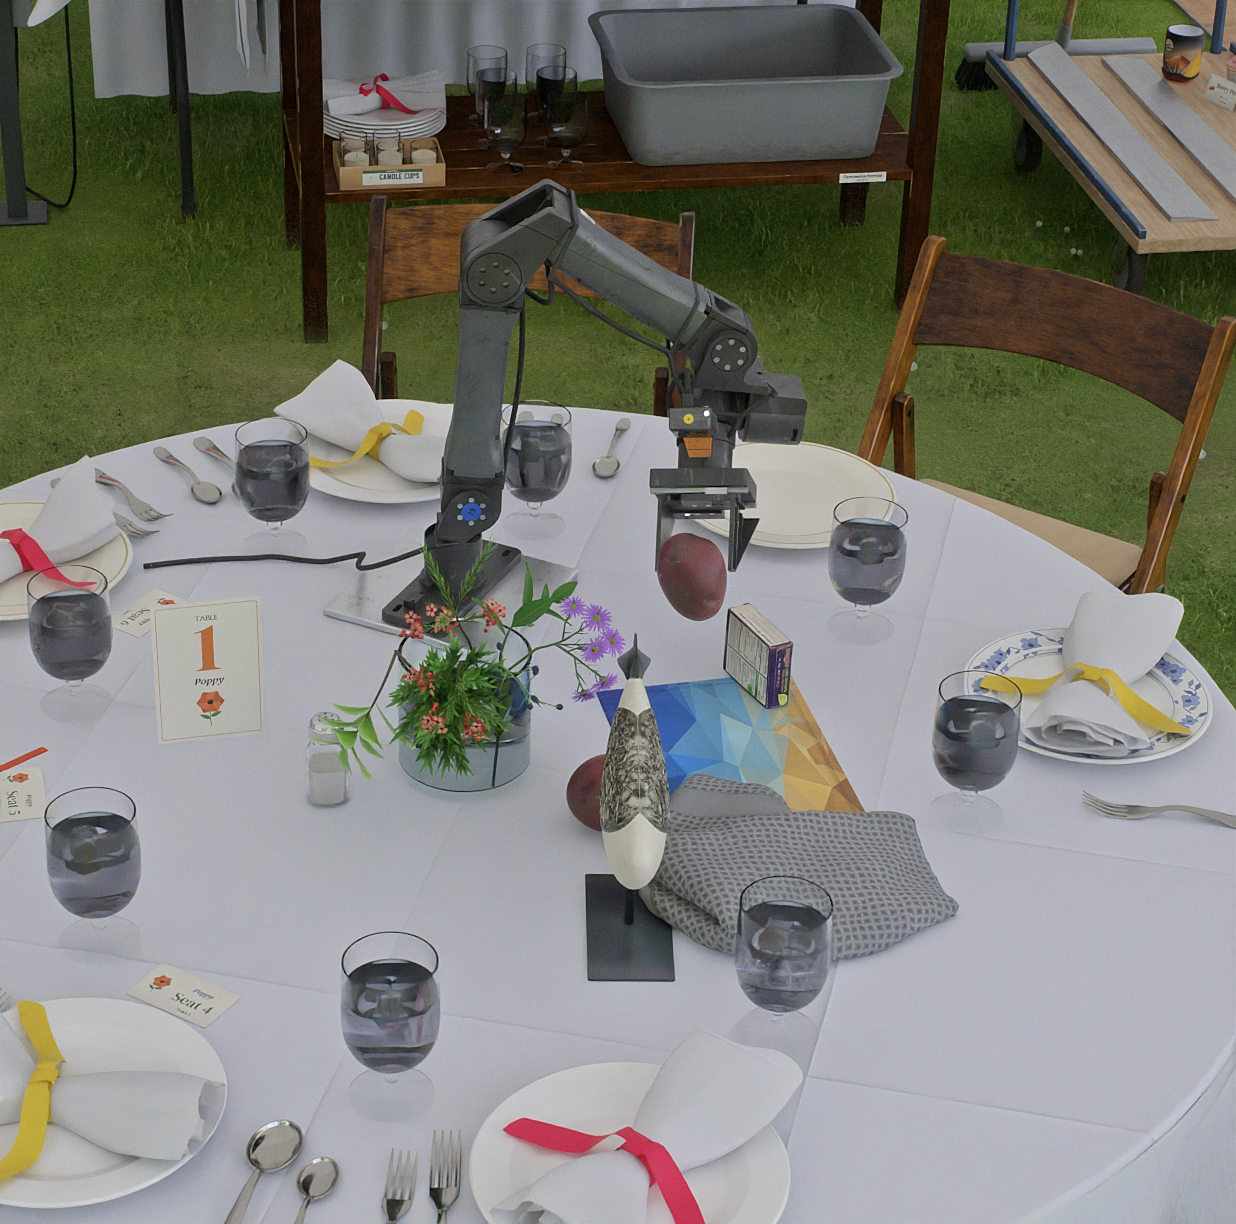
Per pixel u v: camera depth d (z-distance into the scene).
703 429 2.761
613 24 5.471
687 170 5.240
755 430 2.849
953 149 6.193
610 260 2.747
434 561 2.910
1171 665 2.846
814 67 5.582
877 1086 2.300
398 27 6.308
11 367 5.109
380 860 2.549
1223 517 4.761
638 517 3.121
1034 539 3.106
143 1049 2.293
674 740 2.731
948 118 6.358
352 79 5.425
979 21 6.943
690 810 2.593
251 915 2.472
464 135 5.357
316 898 2.496
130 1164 2.167
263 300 5.395
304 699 2.777
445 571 2.910
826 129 5.264
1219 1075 2.344
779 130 5.247
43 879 2.508
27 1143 2.183
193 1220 2.140
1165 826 2.635
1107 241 5.774
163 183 5.882
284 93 5.430
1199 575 4.587
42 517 3.000
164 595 2.941
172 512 3.097
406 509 3.120
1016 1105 2.285
